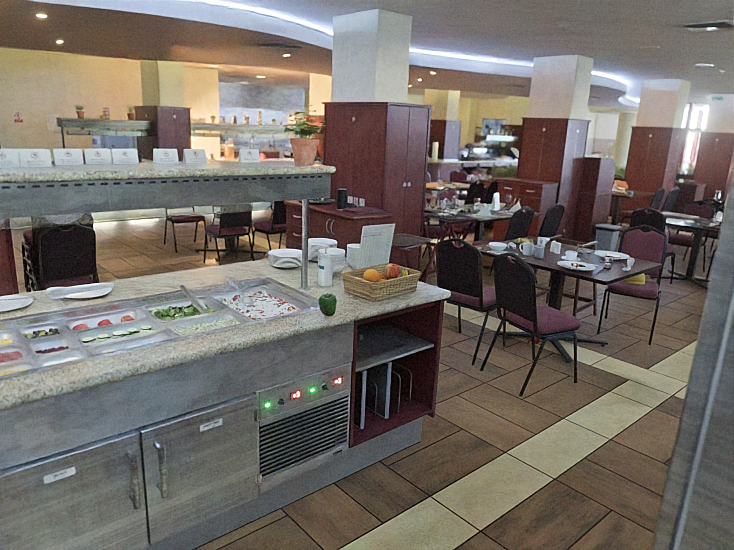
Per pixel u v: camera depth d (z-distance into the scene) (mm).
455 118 14386
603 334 4920
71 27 5756
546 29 5847
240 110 18006
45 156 1932
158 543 2133
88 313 2373
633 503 2658
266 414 2272
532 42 6736
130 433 1893
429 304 2871
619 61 8033
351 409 2606
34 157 1911
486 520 2502
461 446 3083
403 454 2984
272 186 2350
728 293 1246
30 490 1702
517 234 6076
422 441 3116
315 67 8935
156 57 8392
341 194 5326
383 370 2859
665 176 10387
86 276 4340
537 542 2379
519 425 3330
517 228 6021
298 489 2565
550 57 7875
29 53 9948
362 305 2562
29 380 1704
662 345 4718
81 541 1849
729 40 5914
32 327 2224
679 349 4644
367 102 5356
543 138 8070
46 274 4055
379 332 3061
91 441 1818
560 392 3779
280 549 2278
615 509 2610
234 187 2235
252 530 2377
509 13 5145
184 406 2018
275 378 2265
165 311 2523
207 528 2272
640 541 2407
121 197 1955
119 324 2282
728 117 12609
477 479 2796
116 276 6025
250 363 2167
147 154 9986
